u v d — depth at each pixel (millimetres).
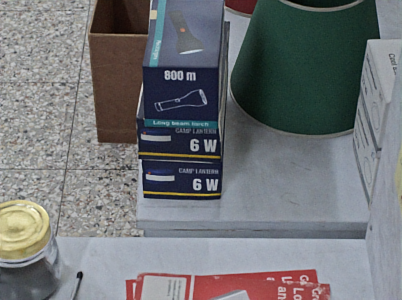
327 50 1275
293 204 1255
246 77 1363
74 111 2263
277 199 1263
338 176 1290
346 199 1259
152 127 1181
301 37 1271
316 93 1307
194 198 1262
